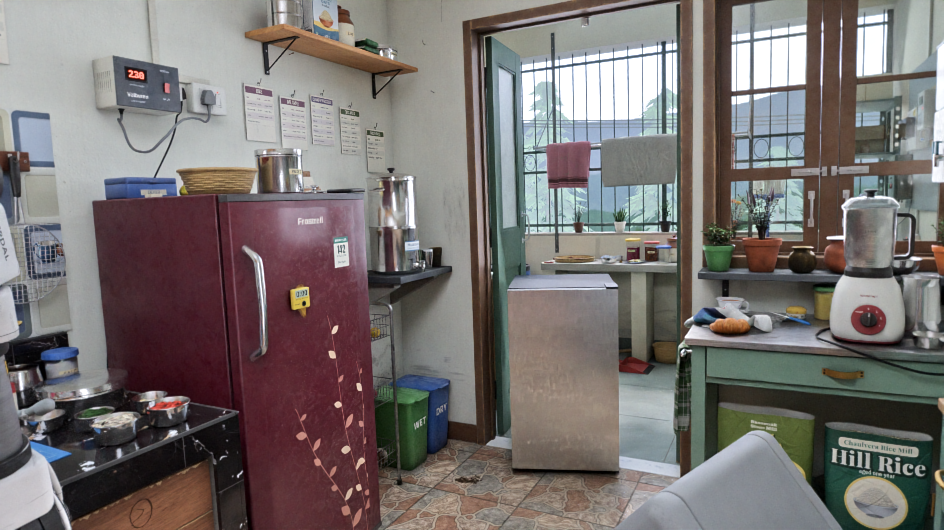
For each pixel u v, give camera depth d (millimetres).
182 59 2008
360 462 1919
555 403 2653
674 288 4574
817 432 2349
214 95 2072
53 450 1188
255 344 1531
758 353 1914
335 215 1788
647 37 4465
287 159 1733
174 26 1978
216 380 1541
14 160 1536
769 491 869
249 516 1541
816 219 2359
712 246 2304
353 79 2814
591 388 2623
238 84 2218
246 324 1506
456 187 2967
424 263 2715
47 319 1642
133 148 1781
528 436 2687
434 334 3120
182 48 2007
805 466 1933
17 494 595
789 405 2385
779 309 2365
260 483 1554
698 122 2427
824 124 2311
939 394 1704
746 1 2387
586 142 4285
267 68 2333
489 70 2964
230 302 1485
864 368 1784
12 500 592
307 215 1678
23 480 598
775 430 1971
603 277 2929
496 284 3075
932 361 1694
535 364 2646
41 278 1605
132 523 1193
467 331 3027
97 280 1768
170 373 1625
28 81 1593
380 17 2993
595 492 2519
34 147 1605
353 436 1882
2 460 586
